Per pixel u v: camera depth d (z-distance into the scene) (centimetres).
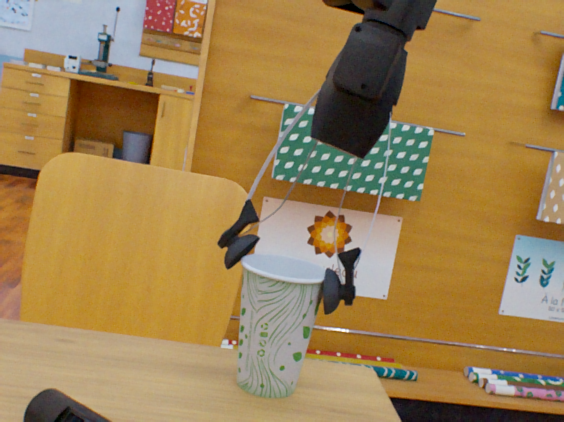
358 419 57.0
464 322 249.1
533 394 237.1
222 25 218.3
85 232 123.2
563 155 229.0
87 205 123.6
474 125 236.7
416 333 247.0
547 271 250.3
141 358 61.5
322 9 222.1
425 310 246.0
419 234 240.6
